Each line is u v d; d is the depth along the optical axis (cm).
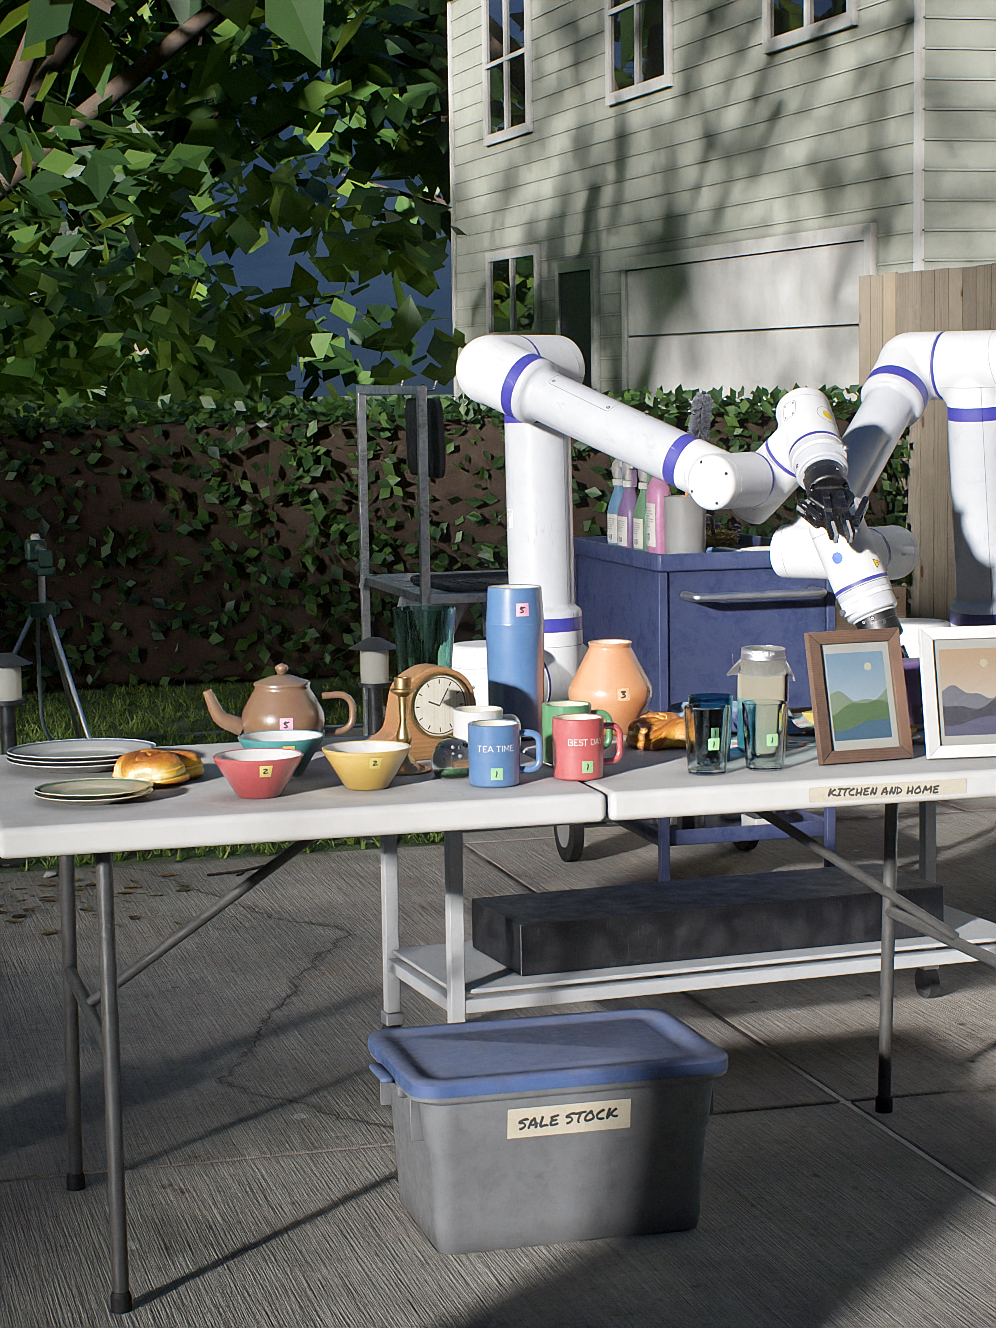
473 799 388.2
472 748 398.9
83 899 692.7
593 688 449.5
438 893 693.1
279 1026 555.0
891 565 475.7
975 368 509.4
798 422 474.0
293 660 1178.5
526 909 514.0
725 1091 500.0
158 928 655.0
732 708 459.3
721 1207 431.3
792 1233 417.9
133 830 374.2
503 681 446.7
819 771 409.7
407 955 521.0
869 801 403.9
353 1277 400.7
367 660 764.6
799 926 520.4
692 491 471.4
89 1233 423.3
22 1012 570.8
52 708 1081.8
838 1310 383.7
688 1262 405.1
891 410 508.7
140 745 430.7
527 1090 406.0
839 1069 514.3
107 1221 429.1
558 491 512.1
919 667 450.8
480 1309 386.3
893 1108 486.9
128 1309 387.3
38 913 675.6
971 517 517.3
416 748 426.6
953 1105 488.3
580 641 517.8
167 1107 495.1
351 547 1180.0
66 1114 444.4
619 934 507.2
